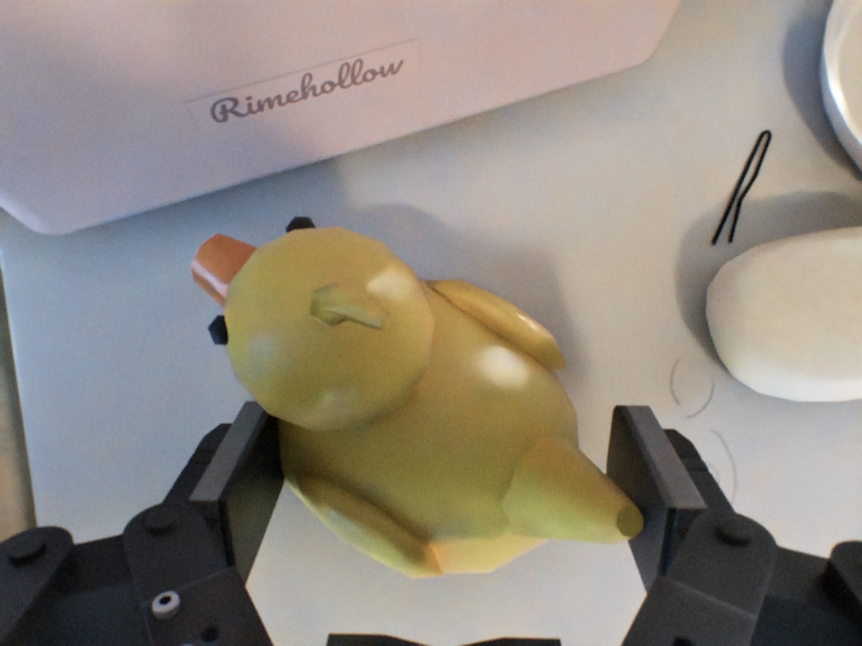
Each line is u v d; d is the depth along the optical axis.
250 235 0.197
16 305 0.189
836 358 0.165
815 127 0.210
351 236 0.119
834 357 0.165
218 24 0.129
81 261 0.193
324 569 0.168
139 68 0.133
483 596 0.166
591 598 0.166
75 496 0.173
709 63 0.217
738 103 0.213
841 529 0.172
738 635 0.079
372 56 0.152
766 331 0.168
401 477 0.132
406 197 0.201
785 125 0.210
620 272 0.194
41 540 0.099
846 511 0.174
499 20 0.155
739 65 0.217
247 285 0.114
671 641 0.078
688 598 0.084
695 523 0.104
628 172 0.204
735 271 0.176
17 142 0.140
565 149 0.207
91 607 0.100
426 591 0.166
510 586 0.167
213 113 0.151
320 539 0.170
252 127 0.161
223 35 0.132
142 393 0.181
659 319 0.190
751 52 0.219
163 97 0.142
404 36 0.150
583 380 0.184
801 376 0.165
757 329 0.168
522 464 0.133
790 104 0.213
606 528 0.121
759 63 0.218
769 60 0.218
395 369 0.114
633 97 0.213
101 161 0.154
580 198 0.201
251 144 0.167
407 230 0.198
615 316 0.190
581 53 0.179
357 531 0.131
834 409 0.182
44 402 0.180
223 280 0.127
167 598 0.082
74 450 0.176
